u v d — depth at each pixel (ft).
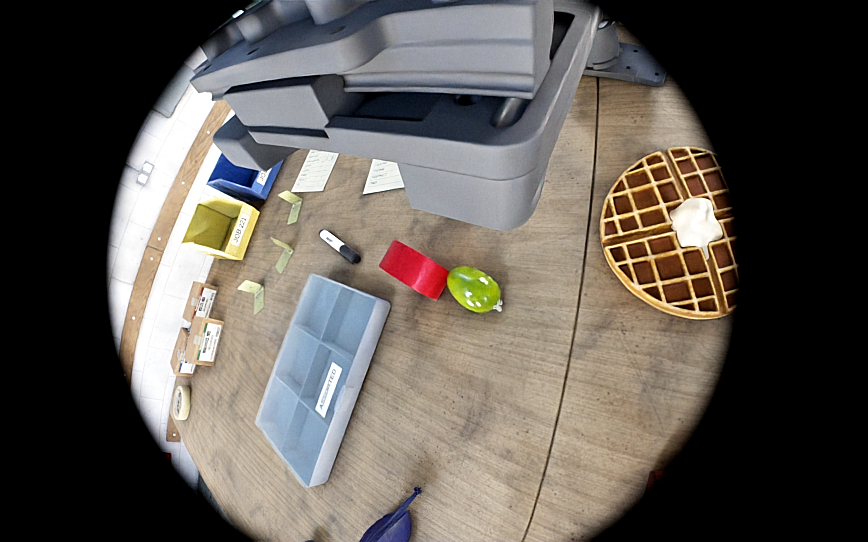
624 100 1.004
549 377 0.878
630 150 0.943
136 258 5.872
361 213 1.683
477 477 0.891
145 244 6.031
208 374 2.211
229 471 1.661
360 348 1.216
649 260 0.774
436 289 1.049
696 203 0.682
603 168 0.982
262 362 1.784
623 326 0.806
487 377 0.986
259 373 1.767
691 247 0.712
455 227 1.269
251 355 1.888
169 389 6.654
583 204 0.987
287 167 2.548
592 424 0.768
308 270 1.802
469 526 0.845
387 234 1.500
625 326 0.803
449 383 1.055
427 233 1.349
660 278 0.753
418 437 1.051
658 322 0.755
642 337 0.768
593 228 0.943
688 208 0.697
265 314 1.939
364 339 1.225
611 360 0.796
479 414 0.959
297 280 1.838
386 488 1.049
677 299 0.714
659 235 0.773
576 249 0.955
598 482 0.704
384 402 1.184
